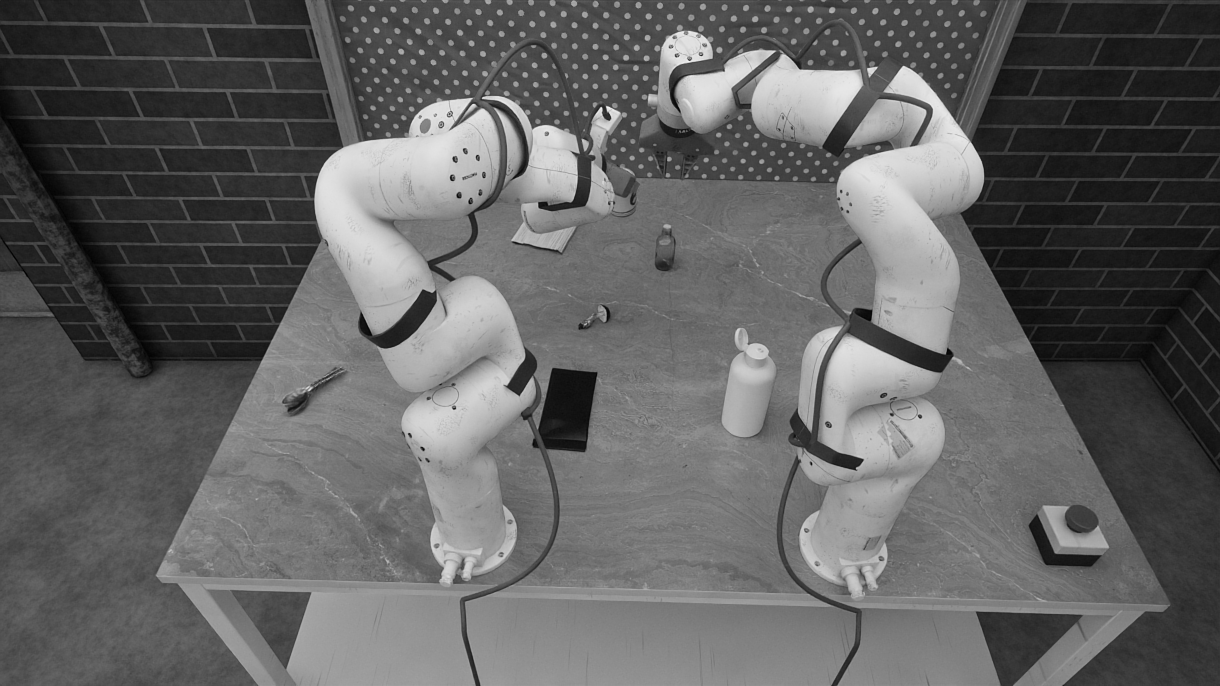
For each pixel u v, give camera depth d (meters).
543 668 1.487
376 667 1.483
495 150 0.795
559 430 1.250
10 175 1.825
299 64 1.728
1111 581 1.079
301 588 1.097
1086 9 1.669
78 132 1.839
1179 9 1.673
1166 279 2.226
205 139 1.857
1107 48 1.732
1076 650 1.190
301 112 1.810
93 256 2.104
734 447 1.238
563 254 1.598
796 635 1.544
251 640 1.254
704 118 1.041
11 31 1.666
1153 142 1.905
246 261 2.124
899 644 1.535
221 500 1.149
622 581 1.065
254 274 2.157
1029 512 1.159
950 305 0.801
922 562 1.095
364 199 0.778
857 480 0.889
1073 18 1.683
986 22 1.542
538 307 1.476
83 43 1.687
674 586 1.061
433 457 0.881
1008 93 1.805
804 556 1.091
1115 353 2.444
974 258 1.613
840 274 1.566
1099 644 1.169
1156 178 1.980
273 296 2.217
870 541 1.007
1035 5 1.661
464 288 0.870
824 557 1.071
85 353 2.370
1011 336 1.441
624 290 1.517
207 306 2.240
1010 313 1.488
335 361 1.362
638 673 1.483
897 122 0.850
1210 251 2.155
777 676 1.484
